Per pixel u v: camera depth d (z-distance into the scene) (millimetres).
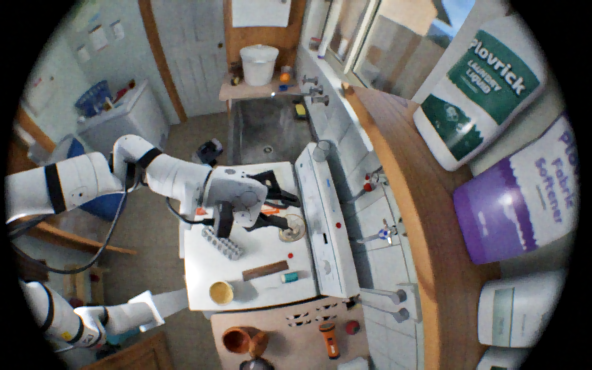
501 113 66
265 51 841
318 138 898
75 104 628
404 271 361
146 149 209
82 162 104
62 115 483
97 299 710
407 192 134
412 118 195
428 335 87
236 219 292
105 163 144
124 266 1074
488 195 90
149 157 205
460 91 102
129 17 476
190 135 1862
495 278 103
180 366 780
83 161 106
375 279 492
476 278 102
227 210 224
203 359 885
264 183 317
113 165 196
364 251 567
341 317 533
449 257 110
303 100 1040
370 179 396
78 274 558
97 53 540
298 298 526
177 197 236
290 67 1150
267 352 439
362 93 194
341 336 496
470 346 63
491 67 55
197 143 1826
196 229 574
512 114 56
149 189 1480
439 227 122
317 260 593
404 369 259
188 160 1708
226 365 384
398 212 398
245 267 548
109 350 503
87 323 108
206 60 1342
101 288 785
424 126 169
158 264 1194
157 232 1319
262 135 1216
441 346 70
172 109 1698
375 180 405
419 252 119
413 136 174
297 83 1135
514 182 60
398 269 386
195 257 529
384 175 403
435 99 141
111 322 189
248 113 1125
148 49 887
